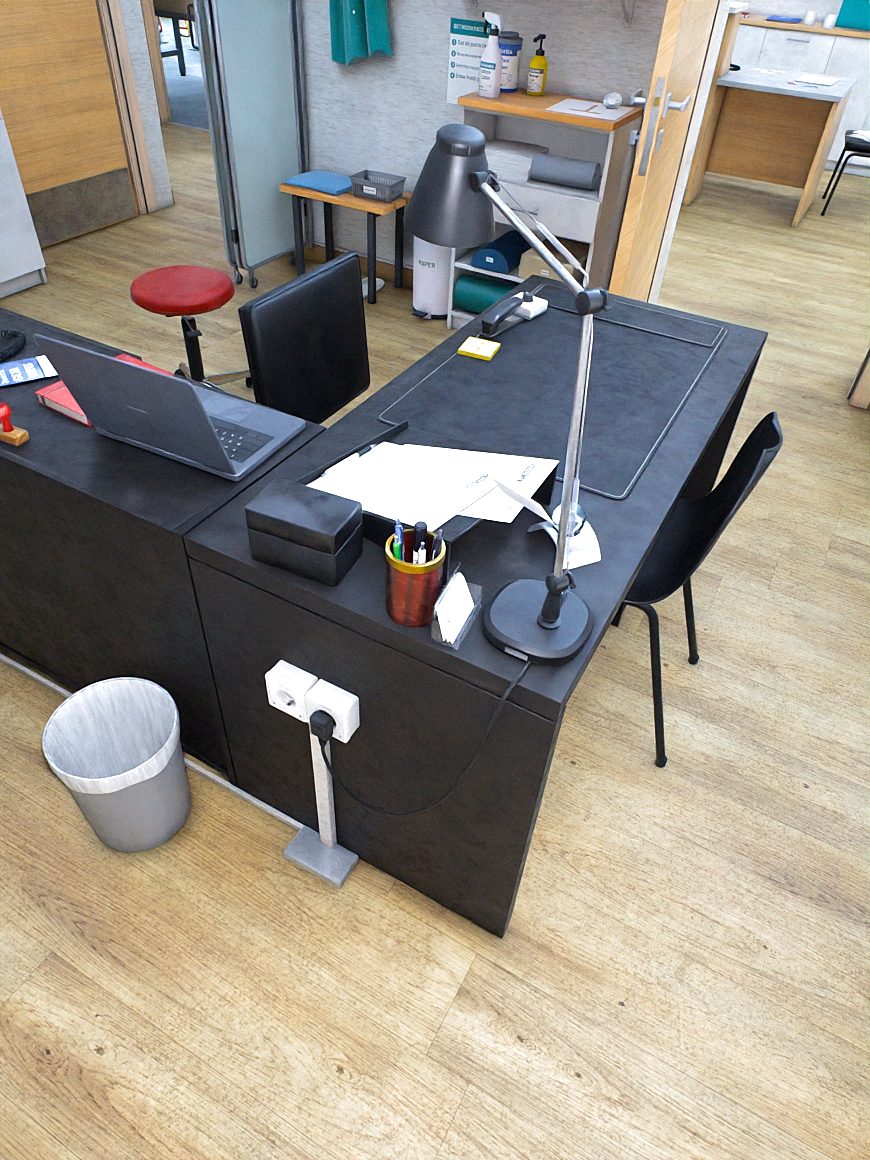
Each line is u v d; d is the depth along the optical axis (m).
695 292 4.064
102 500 1.279
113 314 3.500
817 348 3.617
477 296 3.397
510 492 0.965
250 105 3.355
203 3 3.071
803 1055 1.373
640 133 2.155
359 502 1.144
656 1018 1.406
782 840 1.689
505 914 1.425
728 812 1.735
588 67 2.983
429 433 1.438
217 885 1.549
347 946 1.473
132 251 4.087
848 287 4.235
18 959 1.425
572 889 1.581
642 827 1.695
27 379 1.553
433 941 1.488
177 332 3.397
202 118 6.383
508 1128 1.269
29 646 1.846
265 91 3.402
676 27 1.979
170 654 1.500
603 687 1.991
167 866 1.573
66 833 1.615
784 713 1.957
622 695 1.974
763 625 2.195
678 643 2.124
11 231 3.453
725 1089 1.327
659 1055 1.361
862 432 3.048
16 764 1.733
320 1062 1.326
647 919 1.542
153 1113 1.260
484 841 1.309
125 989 1.397
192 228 4.399
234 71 3.212
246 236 3.624
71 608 1.602
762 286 4.179
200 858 1.590
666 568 1.645
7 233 3.440
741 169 5.214
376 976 1.435
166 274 2.623
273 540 1.138
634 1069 1.343
